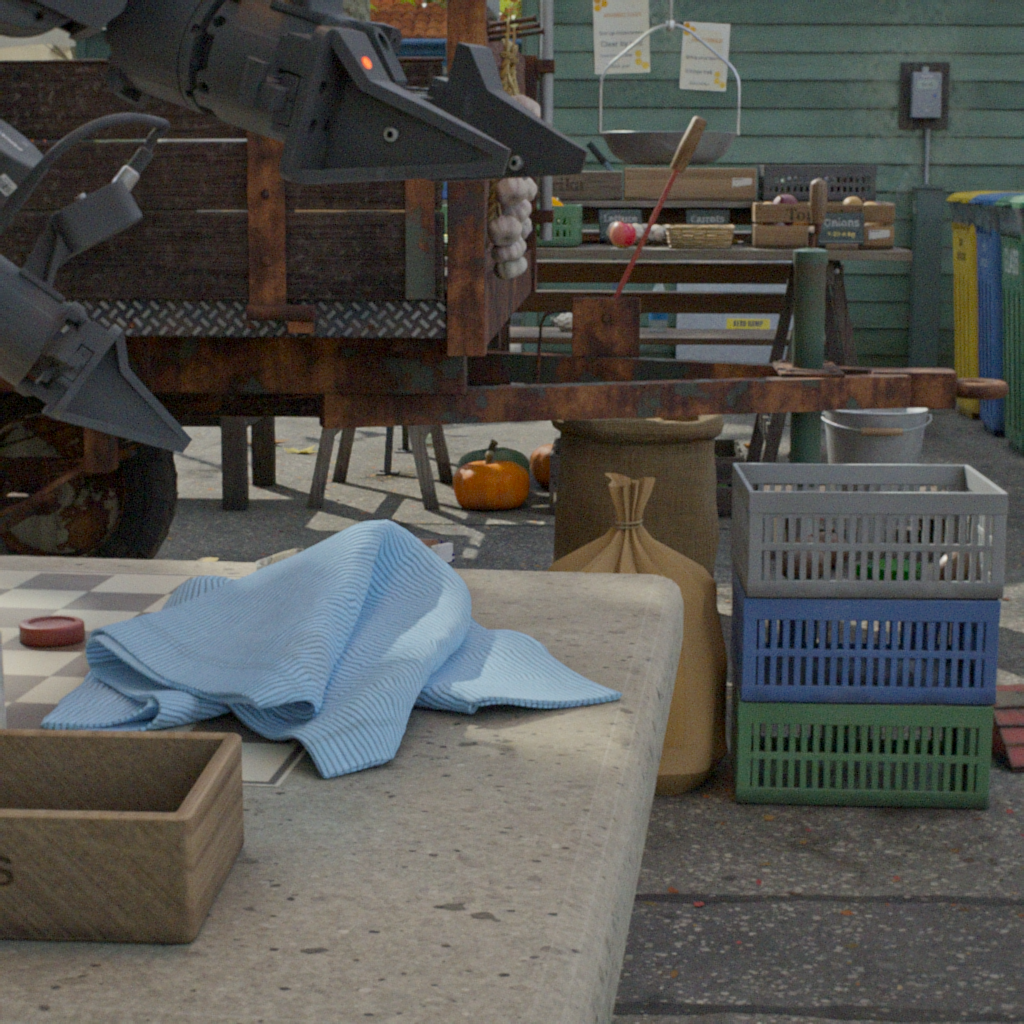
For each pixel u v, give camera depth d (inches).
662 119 350.62
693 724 122.61
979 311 300.54
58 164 115.02
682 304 253.40
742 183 231.25
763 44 347.10
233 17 31.83
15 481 168.47
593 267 251.74
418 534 213.42
